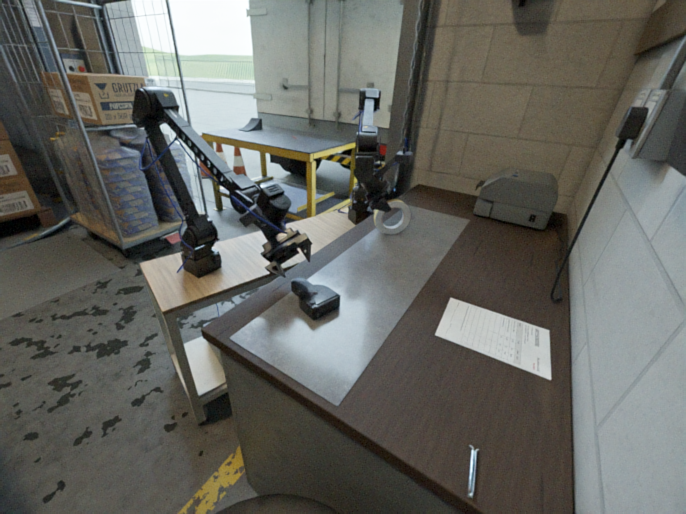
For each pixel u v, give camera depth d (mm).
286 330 637
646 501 279
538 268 895
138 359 1464
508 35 1199
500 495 398
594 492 365
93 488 1010
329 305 680
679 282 349
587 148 1206
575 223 1067
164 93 836
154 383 1356
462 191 1529
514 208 1132
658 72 735
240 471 1069
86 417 1213
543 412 501
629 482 311
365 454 496
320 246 1280
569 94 1171
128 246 2065
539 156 1300
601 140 1150
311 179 2272
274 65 3194
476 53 1276
